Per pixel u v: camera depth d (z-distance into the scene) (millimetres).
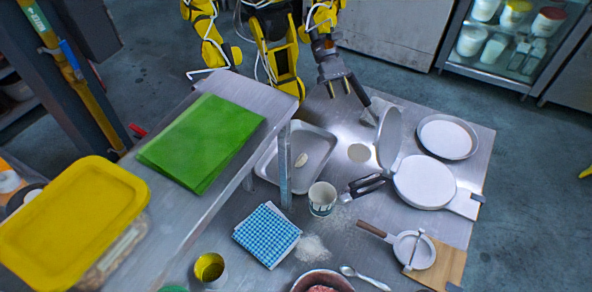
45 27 865
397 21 2497
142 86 2683
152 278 471
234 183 579
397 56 2696
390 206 1047
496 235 1873
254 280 915
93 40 977
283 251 956
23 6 814
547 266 1764
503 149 2243
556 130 2339
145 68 2822
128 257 490
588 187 2054
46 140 2348
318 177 1117
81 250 407
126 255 492
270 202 1054
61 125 1180
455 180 1102
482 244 1842
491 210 1968
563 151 2226
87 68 1060
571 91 2213
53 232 422
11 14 831
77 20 916
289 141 802
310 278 870
